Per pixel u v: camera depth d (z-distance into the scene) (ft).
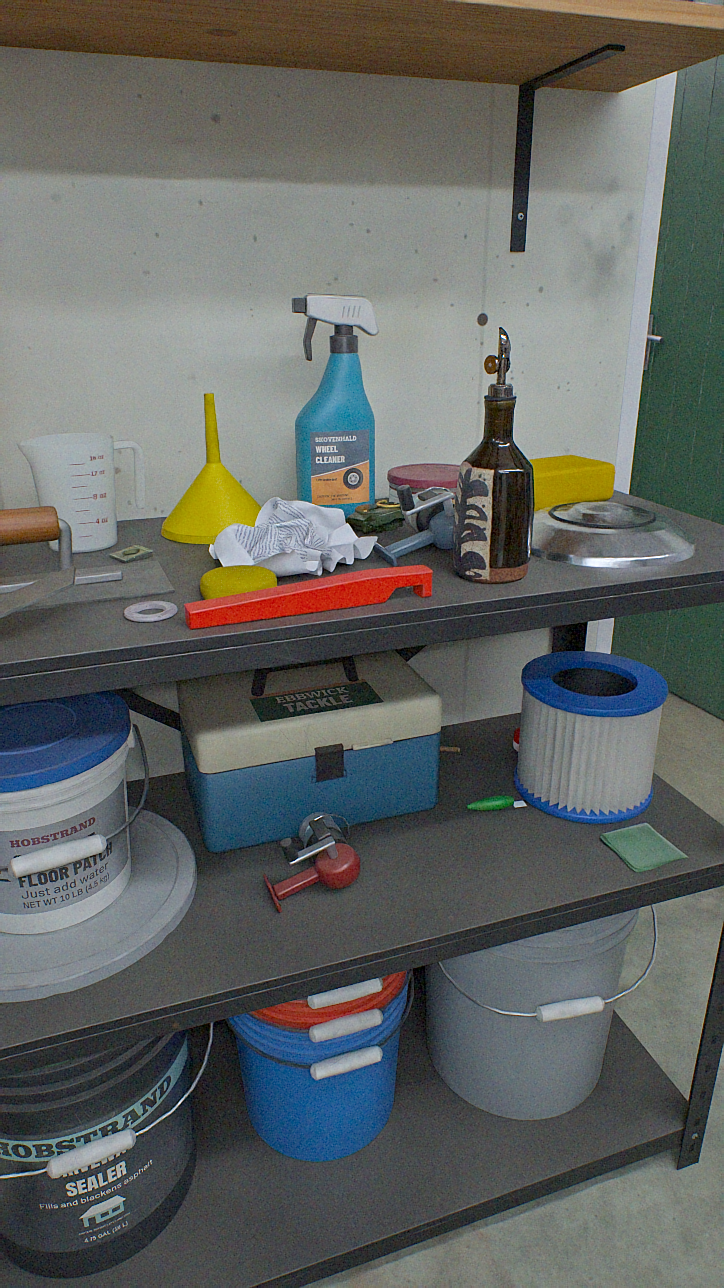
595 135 3.418
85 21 2.462
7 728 2.752
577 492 3.420
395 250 3.321
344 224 3.224
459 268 3.429
